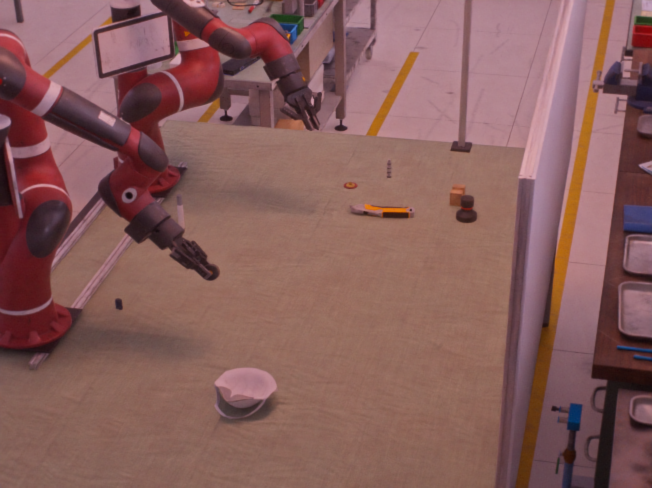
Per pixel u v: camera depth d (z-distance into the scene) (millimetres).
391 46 6752
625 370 2838
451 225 3674
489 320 3243
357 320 3250
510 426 2318
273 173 3976
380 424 2880
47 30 7021
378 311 3285
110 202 3057
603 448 3003
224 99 5896
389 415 2908
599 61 6533
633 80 4079
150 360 3107
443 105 6077
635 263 3223
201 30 3436
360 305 3311
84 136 2937
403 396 2970
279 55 3510
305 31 4952
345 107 5803
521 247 2106
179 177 3890
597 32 6895
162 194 3808
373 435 2846
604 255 4844
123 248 3551
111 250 3573
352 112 6022
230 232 3654
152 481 2720
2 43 2891
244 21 5057
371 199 3818
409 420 2891
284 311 3290
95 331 3220
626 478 2584
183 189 3889
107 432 2866
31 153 3109
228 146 4148
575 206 5184
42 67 6553
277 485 2704
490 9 7230
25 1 7443
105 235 3647
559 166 3108
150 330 3221
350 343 3161
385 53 6666
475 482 2705
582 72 6411
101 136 2935
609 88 4070
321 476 2727
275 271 3464
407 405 2940
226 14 5130
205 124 4299
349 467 2752
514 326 2201
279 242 3601
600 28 6947
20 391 3004
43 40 6889
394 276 3434
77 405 2954
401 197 3827
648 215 3429
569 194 5275
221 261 3513
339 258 3520
